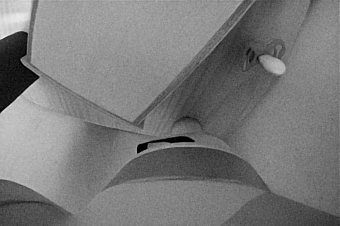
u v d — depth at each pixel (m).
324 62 0.059
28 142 0.157
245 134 0.165
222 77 0.128
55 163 0.149
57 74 0.070
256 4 0.081
